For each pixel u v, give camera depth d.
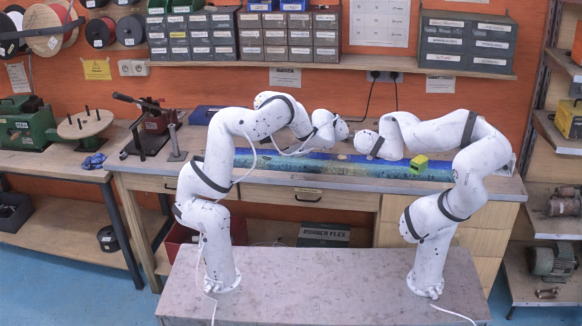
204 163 1.236
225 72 2.149
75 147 2.125
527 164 2.044
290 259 1.485
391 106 2.083
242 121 1.185
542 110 1.877
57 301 2.211
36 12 1.940
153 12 1.866
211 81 2.189
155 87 2.266
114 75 2.272
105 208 2.702
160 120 1.991
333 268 1.441
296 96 2.149
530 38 1.772
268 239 2.410
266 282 1.396
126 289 2.317
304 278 1.406
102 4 2.006
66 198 2.804
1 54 2.112
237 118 1.215
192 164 1.248
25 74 2.379
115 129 2.283
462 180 0.945
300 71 2.076
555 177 2.066
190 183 1.241
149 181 1.840
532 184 2.060
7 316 2.080
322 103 2.143
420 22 1.736
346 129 1.549
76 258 2.301
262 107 1.210
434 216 1.064
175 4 1.872
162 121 2.012
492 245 1.682
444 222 1.075
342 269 1.435
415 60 1.876
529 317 2.020
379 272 1.414
